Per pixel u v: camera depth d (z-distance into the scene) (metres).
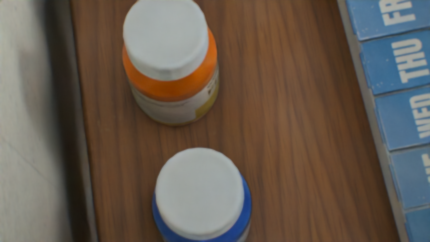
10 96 0.419
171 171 0.422
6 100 0.409
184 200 0.418
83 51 0.544
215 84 0.500
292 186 0.519
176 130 0.529
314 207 0.516
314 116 0.530
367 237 0.510
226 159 0.423
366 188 0.518
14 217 0.388
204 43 0.443
